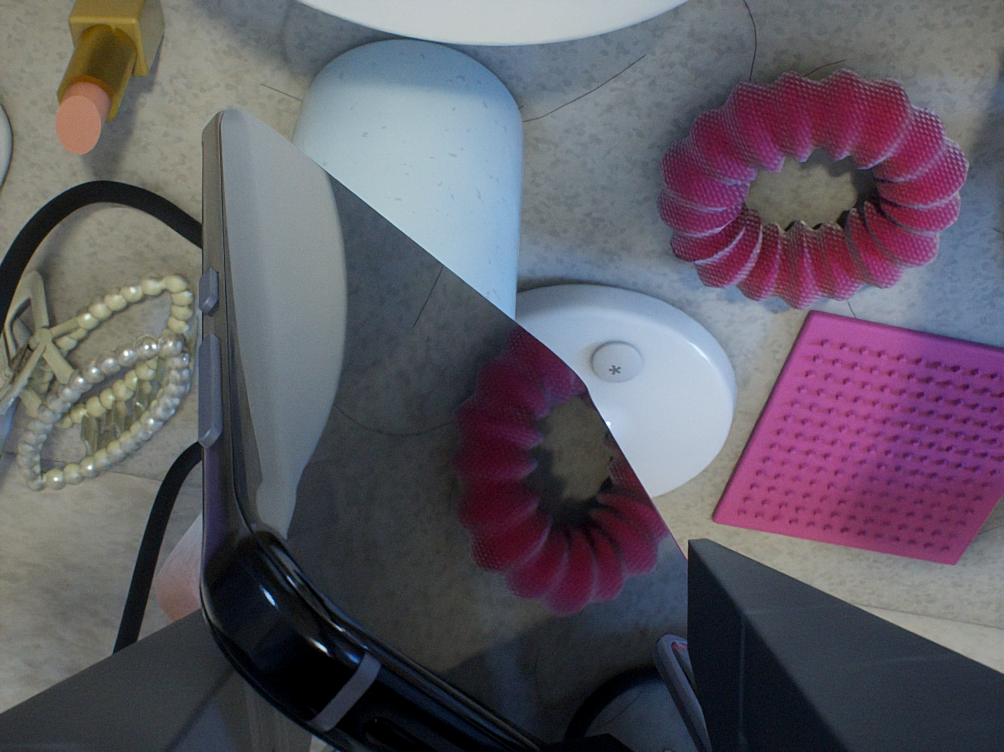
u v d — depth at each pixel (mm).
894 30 454
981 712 96
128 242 532
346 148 432
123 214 523
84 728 101
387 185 419
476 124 449
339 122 442
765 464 584
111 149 504
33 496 610
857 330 533
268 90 484
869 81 457
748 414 572
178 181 511
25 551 594
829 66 464
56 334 531
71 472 565
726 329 543
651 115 481
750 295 500
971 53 457
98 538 604
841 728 96
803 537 613
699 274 499
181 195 516
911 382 547
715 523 617
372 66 456
